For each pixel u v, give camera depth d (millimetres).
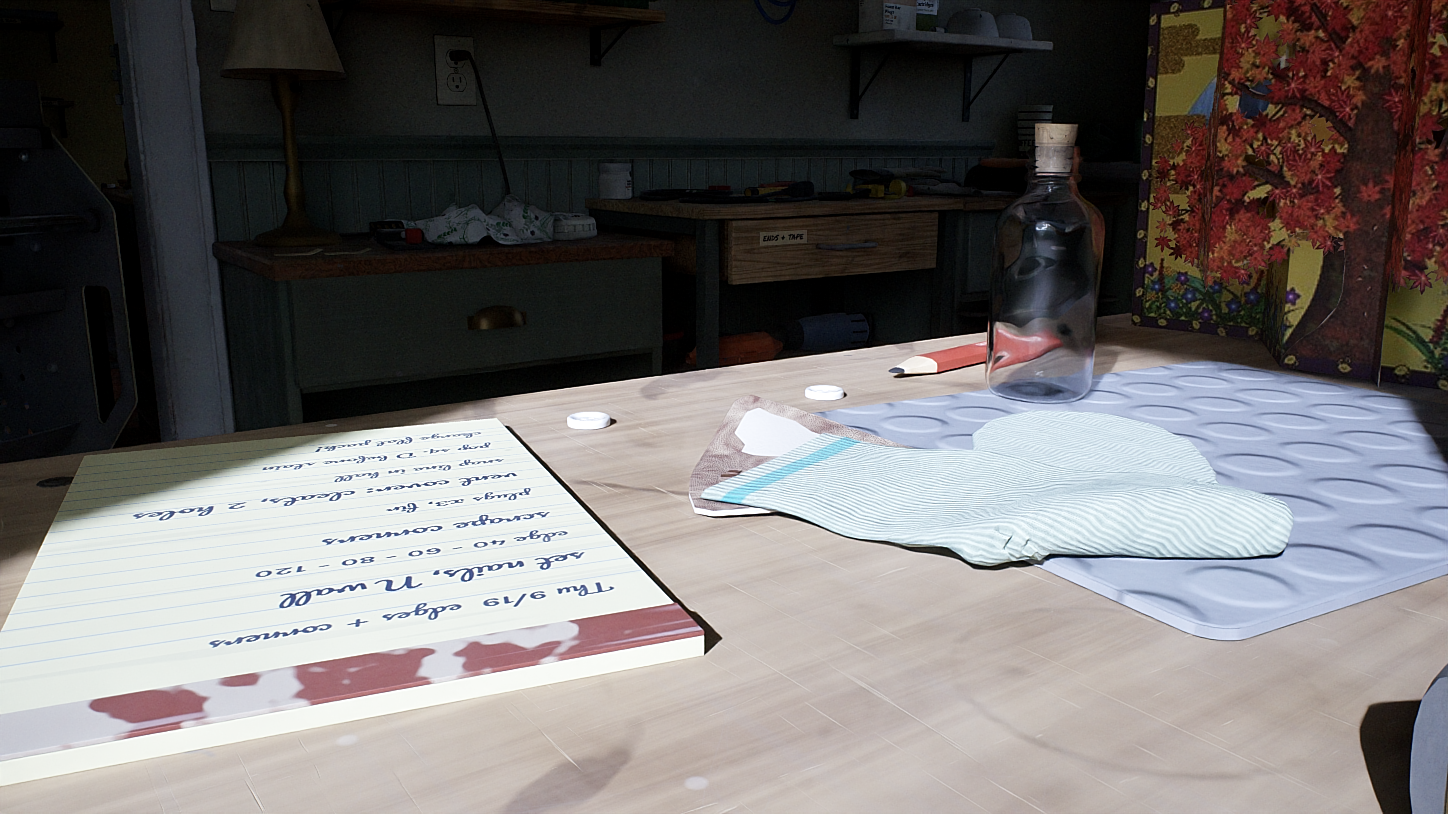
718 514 292
